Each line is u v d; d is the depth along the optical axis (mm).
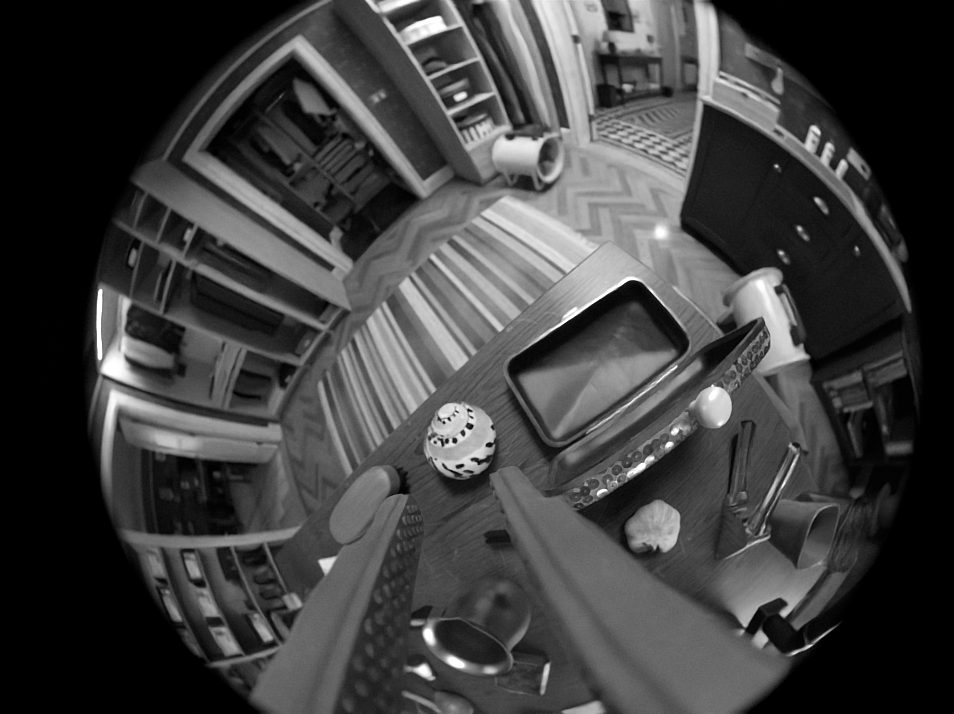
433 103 940
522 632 143
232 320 992
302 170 1713
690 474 188
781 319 517
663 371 200
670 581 157
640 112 1494
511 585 196
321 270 1739
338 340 1793
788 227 416
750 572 113
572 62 722
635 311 245
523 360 268
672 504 187
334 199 2050
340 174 1870
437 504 265
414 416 304
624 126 1485
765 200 446
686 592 143
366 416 1478
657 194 1207
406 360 1467
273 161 1105
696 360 187
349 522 246
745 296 662
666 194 1185
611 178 1351
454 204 1753
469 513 251
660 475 200
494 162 1378
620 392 232
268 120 674
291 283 1613
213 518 1865
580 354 254
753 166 379
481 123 1212
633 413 198
